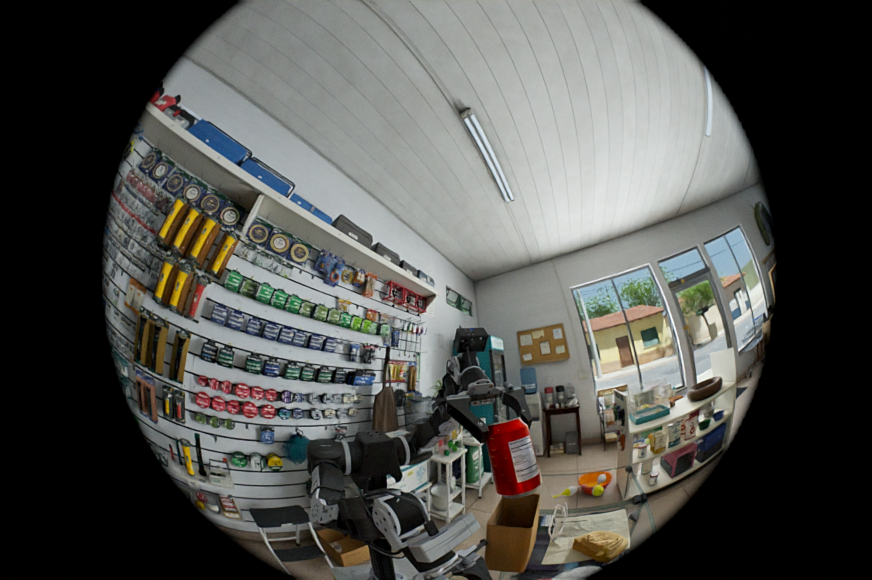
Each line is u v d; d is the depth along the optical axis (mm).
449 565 69
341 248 1444
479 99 1282
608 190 1968
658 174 1532
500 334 3508
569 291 3057
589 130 1360
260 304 946
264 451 613
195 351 524
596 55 708
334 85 1086
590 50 691
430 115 1417
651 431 1161
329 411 1063
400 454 445
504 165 1855
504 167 1877
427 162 1846
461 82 1159
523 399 277
